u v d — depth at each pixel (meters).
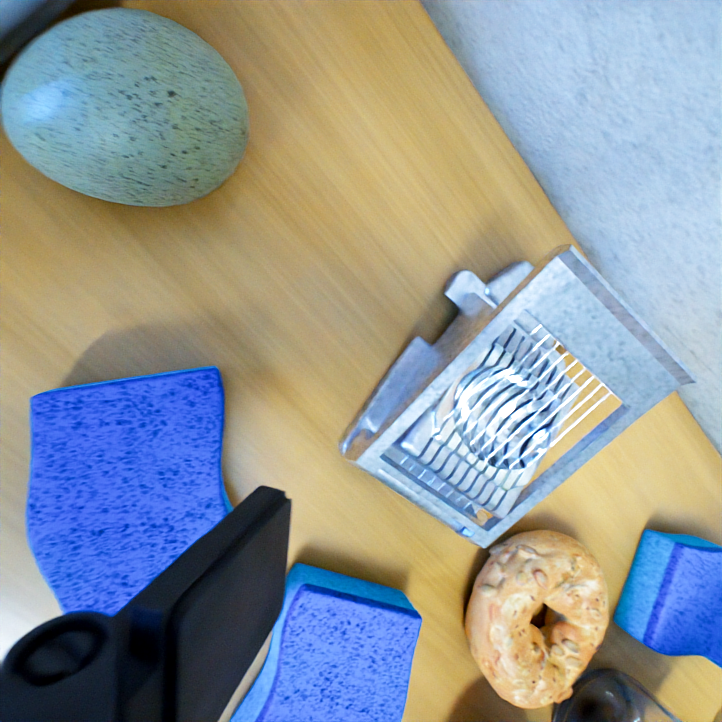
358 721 0.201
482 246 0.240
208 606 0.065
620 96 0.200
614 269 0.275
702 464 0.306
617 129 0.211
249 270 0.201
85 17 0.133
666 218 0.226
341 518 0.222
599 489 0.277
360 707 0.201
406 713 0.240
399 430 0.189
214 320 0.197
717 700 0.322
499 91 0.242
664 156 0.205
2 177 0.170
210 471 0.174
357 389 0.221
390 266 0.223
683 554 0.266
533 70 0.220
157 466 0.168
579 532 0.273
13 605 0.178
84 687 0.050
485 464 0.198
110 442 0.162
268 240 0.203
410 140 0.223
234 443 0.203
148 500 0.167
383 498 0.229
